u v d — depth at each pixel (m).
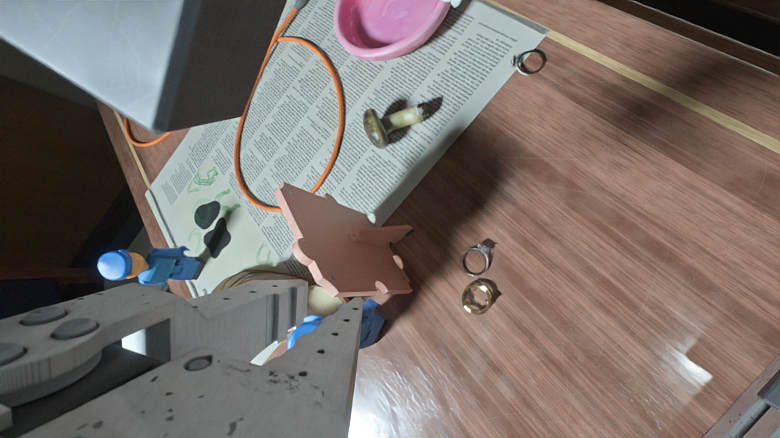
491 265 0.242
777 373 0.141
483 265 0.245
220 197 0.394
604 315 0.207
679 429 0.182
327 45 0.365
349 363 0.075
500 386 0.224
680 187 0.203
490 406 0.224
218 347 0.091
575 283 0.217
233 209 0.380
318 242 0.185
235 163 0.388
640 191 0.211
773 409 0.149
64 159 1.566
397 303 0.269
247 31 0.053
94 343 0.059
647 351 0.194
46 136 1.466
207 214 0.399
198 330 0.083
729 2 0.537
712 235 0.192
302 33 0.388
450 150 0.275
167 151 0.467
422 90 0.299
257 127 0.390
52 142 1.494
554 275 0.223
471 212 0.257
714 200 0.194
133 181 0.492
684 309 0.190
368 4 0.338
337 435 0.052
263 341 0.111
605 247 0.213
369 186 0.303
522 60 0.263
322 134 0.342
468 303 0.244
